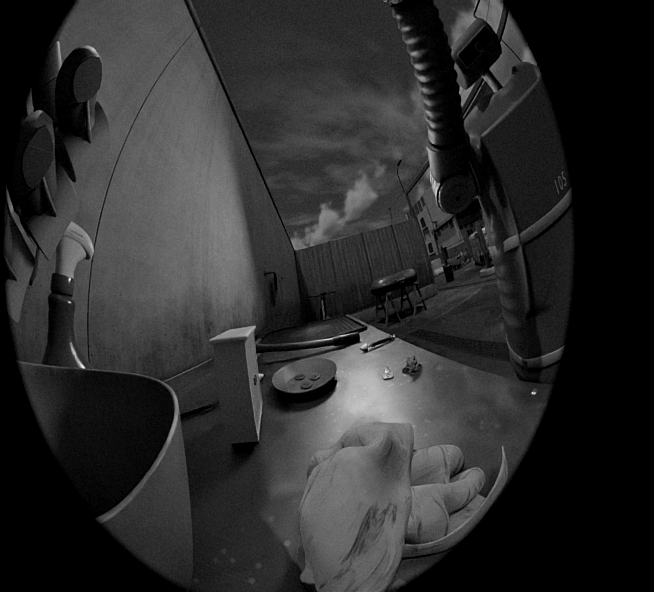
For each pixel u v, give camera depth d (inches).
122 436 1.98
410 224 165.35
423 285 145.78
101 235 7.19
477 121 7.23
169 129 15.86
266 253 58.73
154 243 13.03
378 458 2.41
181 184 18.23
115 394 2.52
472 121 7.86
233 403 6.32
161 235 14.12
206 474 3.81
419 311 115.23
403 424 3.73
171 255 15.30
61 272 2.18
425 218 600.80
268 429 7.15
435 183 12.66
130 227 10.23
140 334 9.58
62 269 2.25
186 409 8.66
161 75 13.17
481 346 29.82
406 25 5.38
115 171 8.52
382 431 3.14
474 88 44.08
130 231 10.20
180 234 17.25
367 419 6.12
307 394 10.29
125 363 7.35
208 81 26.79
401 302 137.49
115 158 8.40
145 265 11.57
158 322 11.90
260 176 68.43
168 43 13.13
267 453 5.40
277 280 56.04
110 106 6.85
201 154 23.70
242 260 35.79
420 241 157.59
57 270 1.99
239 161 43.09
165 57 13.22
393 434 3.03
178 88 17.12
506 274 5.48
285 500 3.01
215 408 9.31
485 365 21.73
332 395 9.37
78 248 3.26
